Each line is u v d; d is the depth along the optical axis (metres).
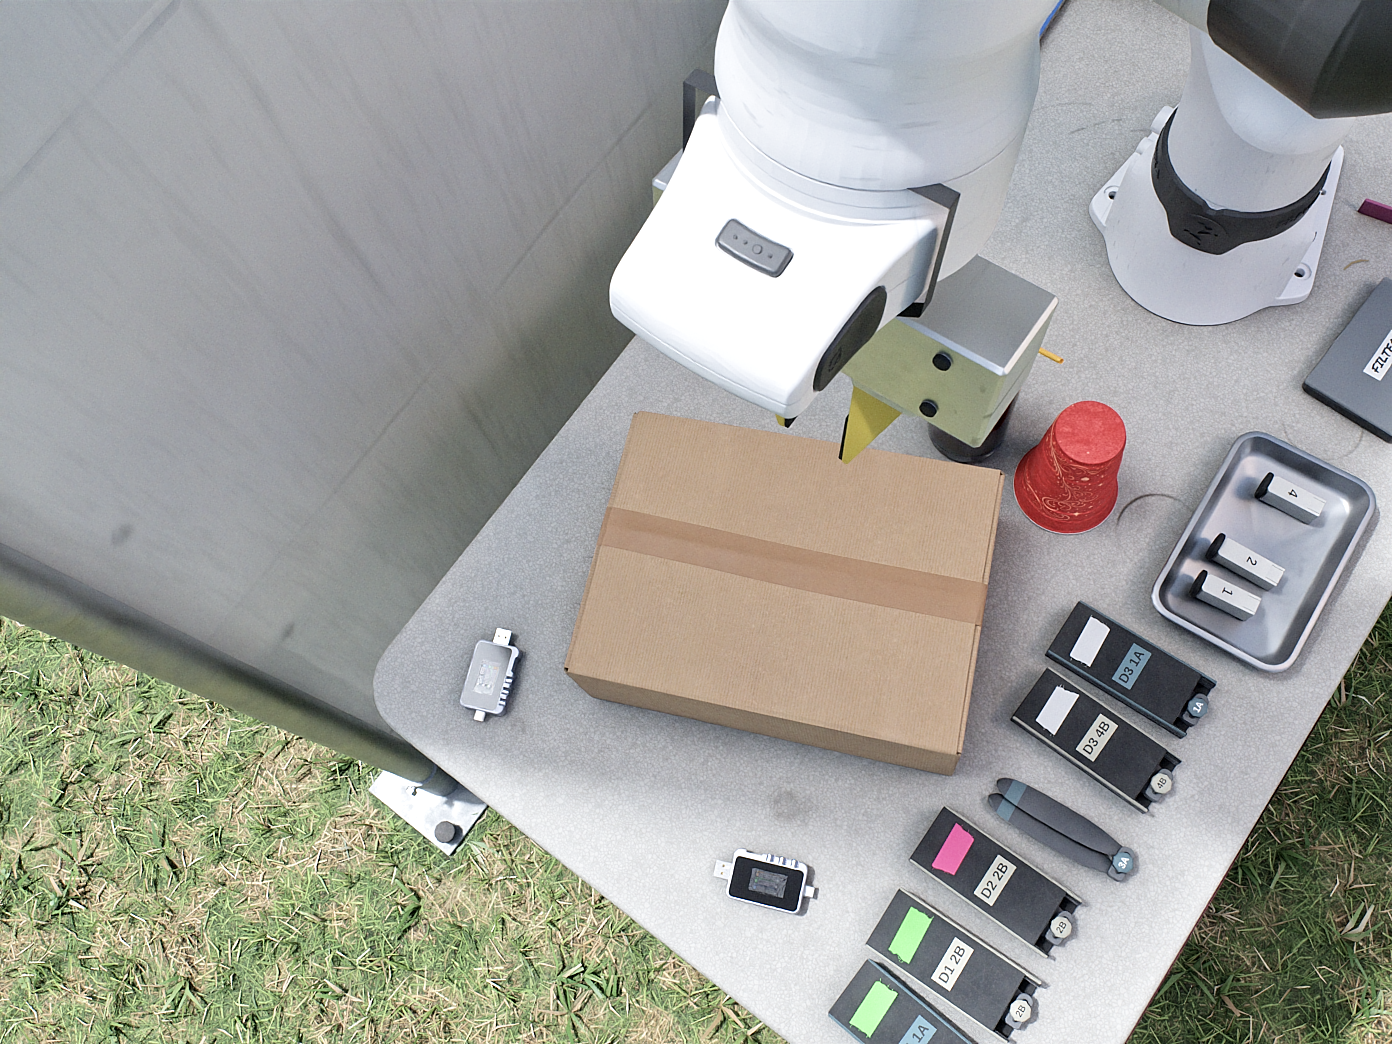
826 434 1.025
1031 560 0.971
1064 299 1.041
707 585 0.895
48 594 0.836
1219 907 1.538
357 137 0.888
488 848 1.680
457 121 0.973
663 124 1.251
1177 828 0.893
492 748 0.970
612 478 1.034
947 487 0.900
